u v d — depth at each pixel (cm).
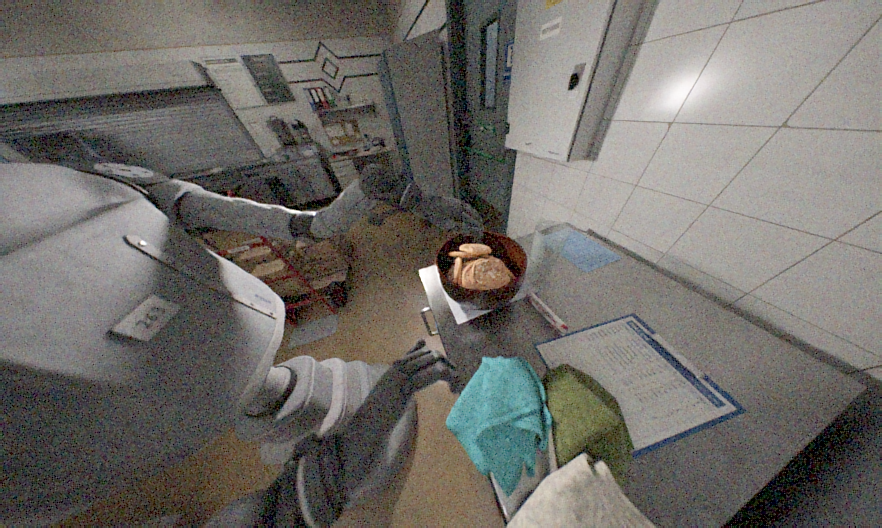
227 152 329.6
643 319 51.0
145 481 99.1
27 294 20.3
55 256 22.8
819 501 26.8
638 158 66.7
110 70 237.7
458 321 56.3
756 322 53.6
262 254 169.4
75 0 217.2
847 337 42.3
